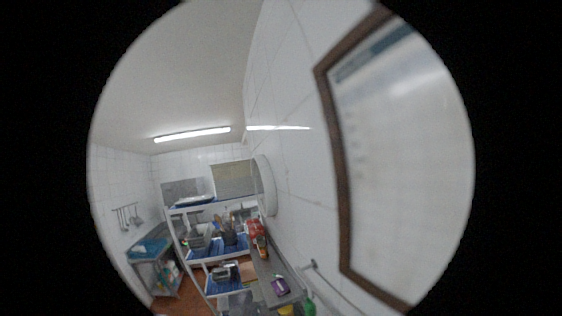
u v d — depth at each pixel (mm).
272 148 443
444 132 50
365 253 131
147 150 1788
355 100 122
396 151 92
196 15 261
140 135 1146
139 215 1536
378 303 102
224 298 982
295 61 220
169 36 301
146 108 743
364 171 130
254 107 610
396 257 91
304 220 302
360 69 103
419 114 66
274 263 526
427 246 62
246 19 358
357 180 141
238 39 469
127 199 1316
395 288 82
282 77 285
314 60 172
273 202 479
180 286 1416
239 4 272
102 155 857
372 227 123
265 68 384
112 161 1066
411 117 73
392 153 96
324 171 210
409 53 53
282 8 197
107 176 940
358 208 143
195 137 1918
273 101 366
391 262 95
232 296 754
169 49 372
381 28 62
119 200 1124
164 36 287
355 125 131
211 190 2724
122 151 1310
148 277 1128
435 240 56
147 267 1230
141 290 822
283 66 269
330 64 130
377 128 106
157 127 1145
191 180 1967
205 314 982
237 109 1318
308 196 270
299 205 316
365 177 130
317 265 261
